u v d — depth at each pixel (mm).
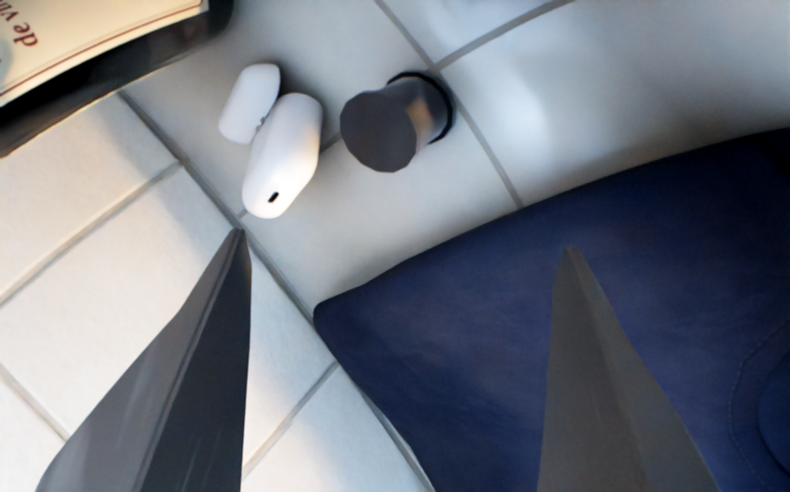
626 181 103
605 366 75
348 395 309
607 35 80
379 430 323
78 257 224
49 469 81
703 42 57
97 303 231
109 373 237
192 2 126
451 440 267
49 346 221
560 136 120
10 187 202
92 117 217
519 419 219
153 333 246
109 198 228
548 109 115
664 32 65
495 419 231
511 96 120
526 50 103
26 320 214
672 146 94
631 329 141
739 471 144
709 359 126
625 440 69
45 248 215
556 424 100
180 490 92
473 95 128
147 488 79
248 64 169
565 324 92
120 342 238
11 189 203
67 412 228
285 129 159
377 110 128
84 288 227
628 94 92
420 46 124
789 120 51
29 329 216
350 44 138
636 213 107
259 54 162
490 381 212
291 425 290
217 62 176
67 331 225
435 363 222
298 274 267
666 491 62
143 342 244
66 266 221
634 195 103
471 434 252
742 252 89
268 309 277
